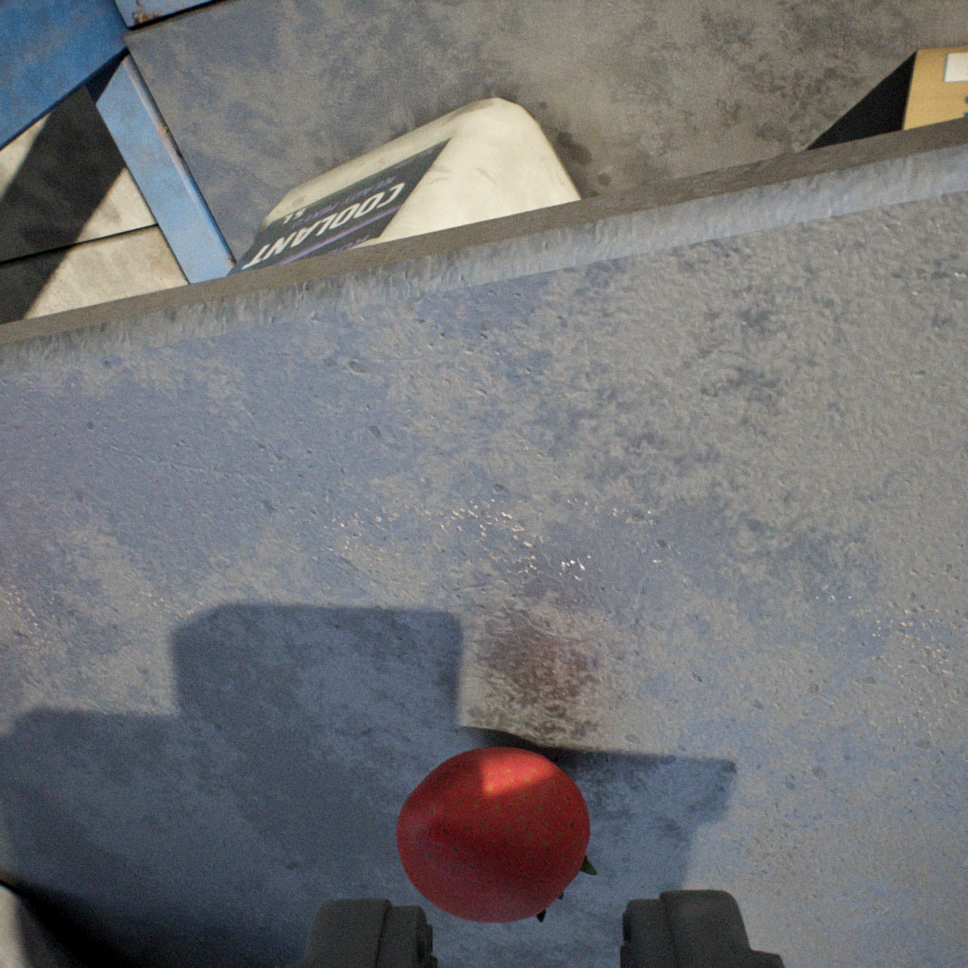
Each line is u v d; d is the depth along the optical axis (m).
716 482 0.152
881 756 0.170
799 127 0.766
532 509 0.162
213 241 0.941
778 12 0.732
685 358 0.144
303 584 0.182
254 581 0.185
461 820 0.167
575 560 0.165
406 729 0.194
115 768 0.222
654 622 0.168
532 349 0.149
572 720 0.183
